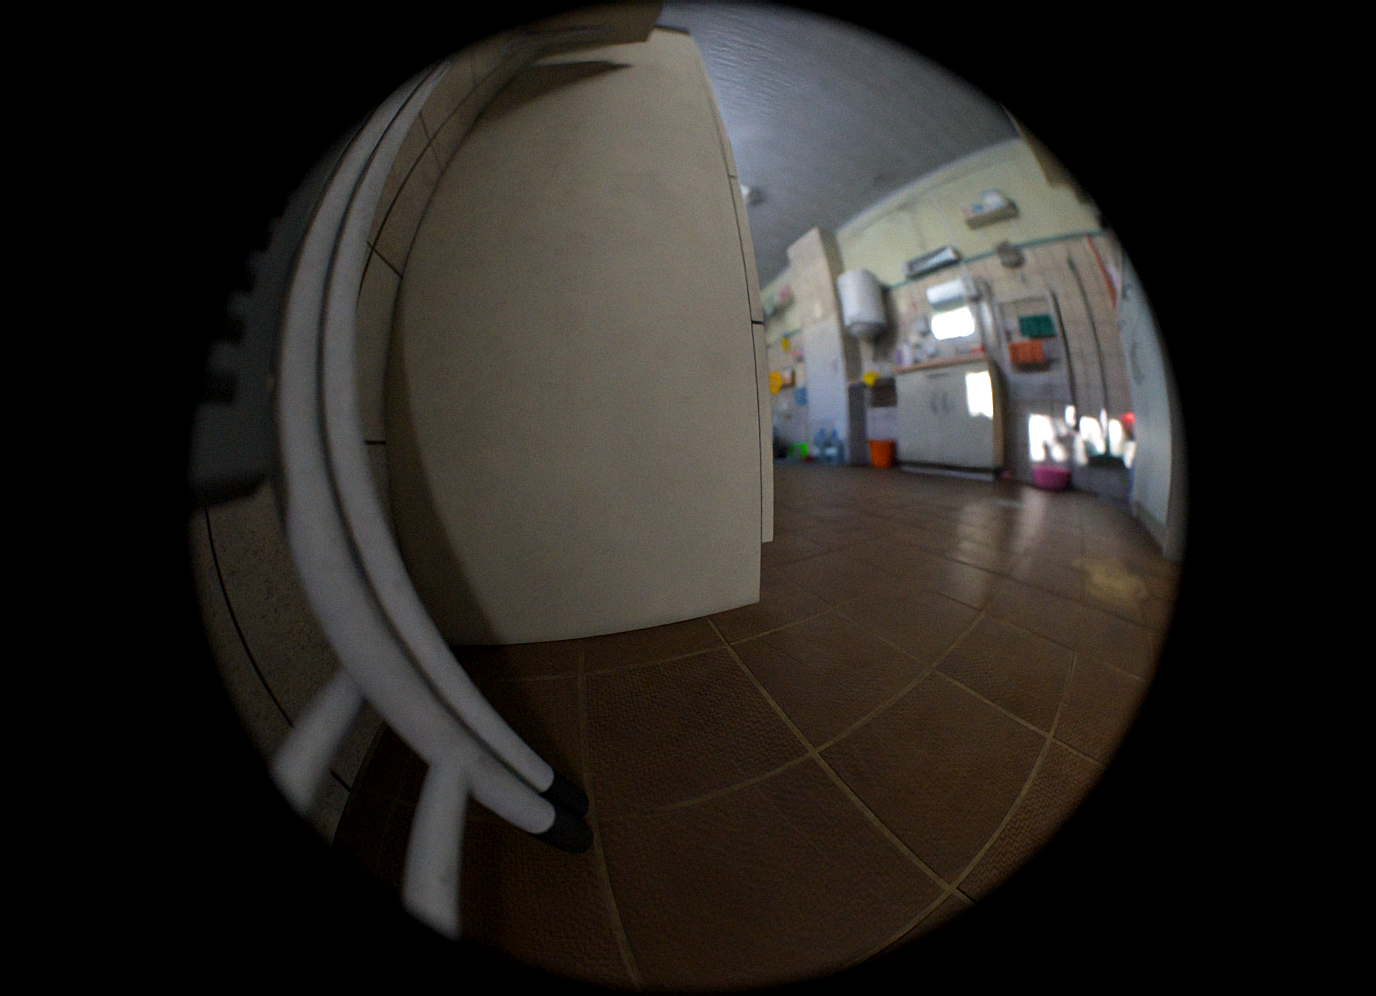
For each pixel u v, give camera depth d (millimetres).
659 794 123
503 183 181
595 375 270
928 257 1325
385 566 64
